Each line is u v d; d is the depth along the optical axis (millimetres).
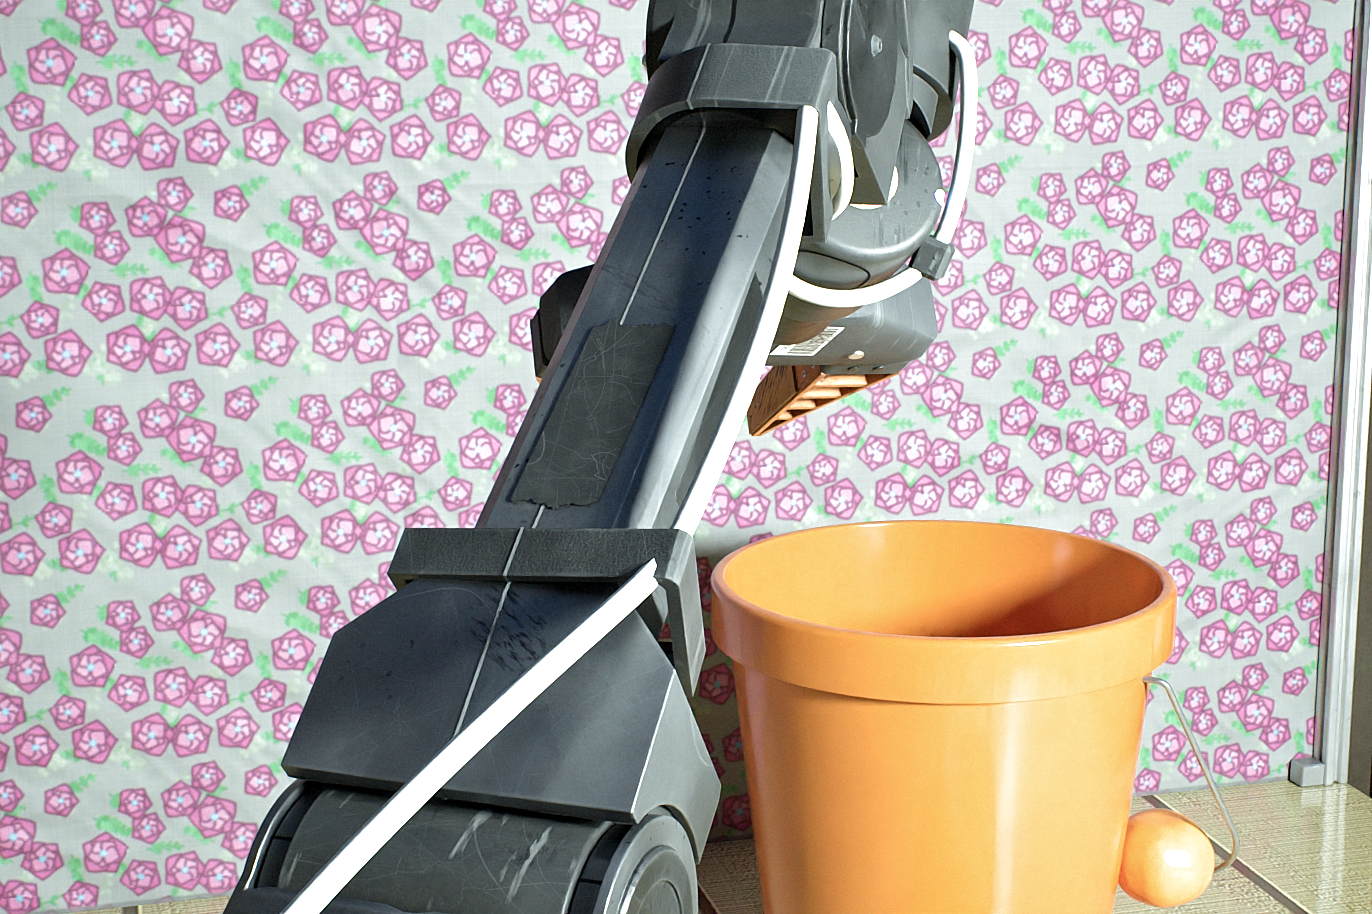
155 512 1404
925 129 665
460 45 1394
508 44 1402
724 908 1443
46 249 1354
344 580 1446
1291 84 1550
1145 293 1554
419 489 1446
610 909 418
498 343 1440
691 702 1528
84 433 1383
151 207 1365
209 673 1435
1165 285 1557
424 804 446
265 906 435
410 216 1408
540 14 1403
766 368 1492
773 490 1511
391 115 1392
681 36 581
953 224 663
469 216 1418
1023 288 1529
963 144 663
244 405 1405
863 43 585
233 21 1355
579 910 420
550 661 431
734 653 1175
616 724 438
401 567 476
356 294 1409
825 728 1143
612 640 451
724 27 579
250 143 1373
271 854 445
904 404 1524
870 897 1161
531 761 438
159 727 1434
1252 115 1547
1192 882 1242
